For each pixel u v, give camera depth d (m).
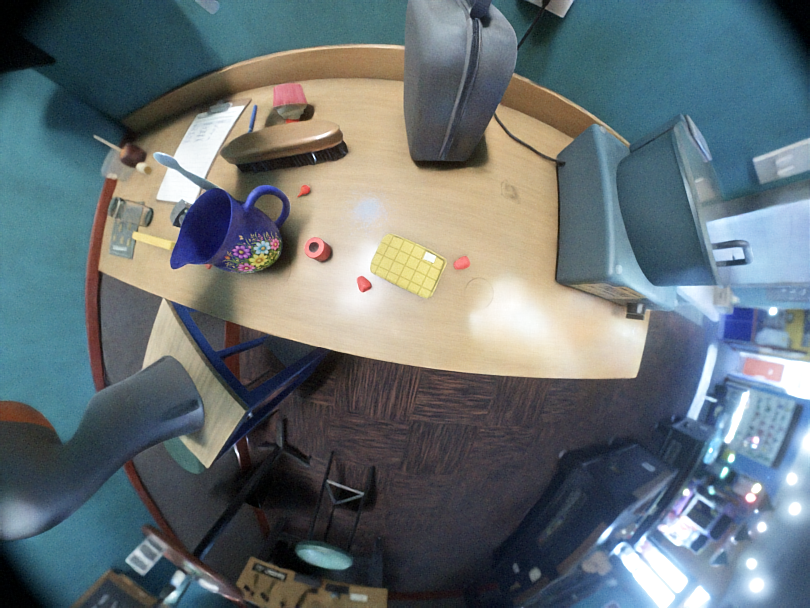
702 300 0.307
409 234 0.262
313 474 1.192
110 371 0.276
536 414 1.239
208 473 0.695
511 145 0.261
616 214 0.161
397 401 1.188
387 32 0.157
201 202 0.138
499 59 0.085
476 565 1.353
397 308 0.265
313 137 0.198
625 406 1.305
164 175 0.229
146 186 0.228
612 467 0.862
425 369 1.186
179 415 0.233
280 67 0.197
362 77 0.243
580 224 0.215
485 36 0.071
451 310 0.268
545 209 0.268
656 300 0.173
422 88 0.121
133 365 0.382
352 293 0.262
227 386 0.304
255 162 0.222
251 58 0.167
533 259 0.270
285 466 1.181
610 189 0.160
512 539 1.338
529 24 0.100
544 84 0.188
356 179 0.255
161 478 0.375
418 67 0.102
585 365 0.282
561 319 0.276
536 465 1.270
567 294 0.275
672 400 1.392
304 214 0.255
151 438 0.161
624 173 0.144
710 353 1.469
